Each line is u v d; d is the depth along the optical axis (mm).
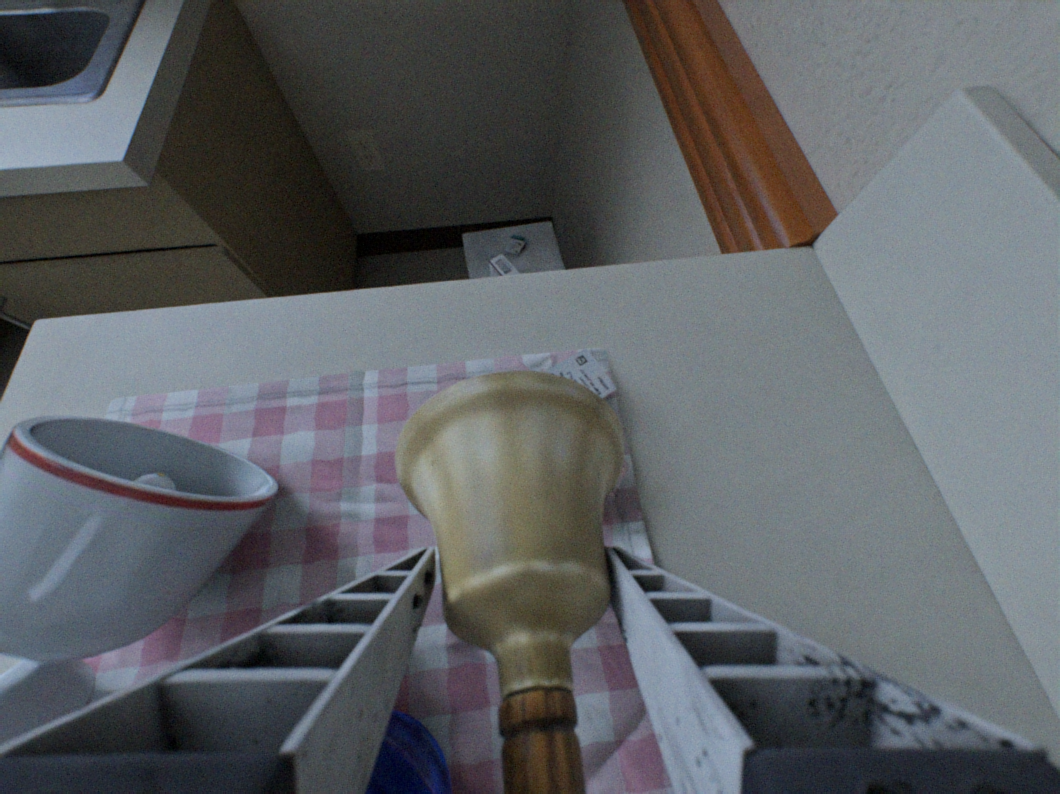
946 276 176
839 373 214
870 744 54
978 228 163
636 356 218
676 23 350
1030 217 147
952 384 178
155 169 529
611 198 683
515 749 72
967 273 168
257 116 788
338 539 181
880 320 208
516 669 82
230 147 692
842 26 230
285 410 206
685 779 56
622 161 610
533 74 929
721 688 54
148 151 521
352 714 55
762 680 54
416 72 898
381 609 77
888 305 203
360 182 1132
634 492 189
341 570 176
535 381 112
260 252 744
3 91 528
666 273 240
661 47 399
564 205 1102
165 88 562
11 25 615
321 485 190
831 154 246
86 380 213
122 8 606
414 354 219
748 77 298
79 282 673
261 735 54
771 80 289
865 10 216
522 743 72
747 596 172
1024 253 150
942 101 185
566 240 1129
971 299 168
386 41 839
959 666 163
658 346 221
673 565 177
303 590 173
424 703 157
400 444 122
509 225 1339
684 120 389
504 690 81
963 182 166
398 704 157
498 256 691
